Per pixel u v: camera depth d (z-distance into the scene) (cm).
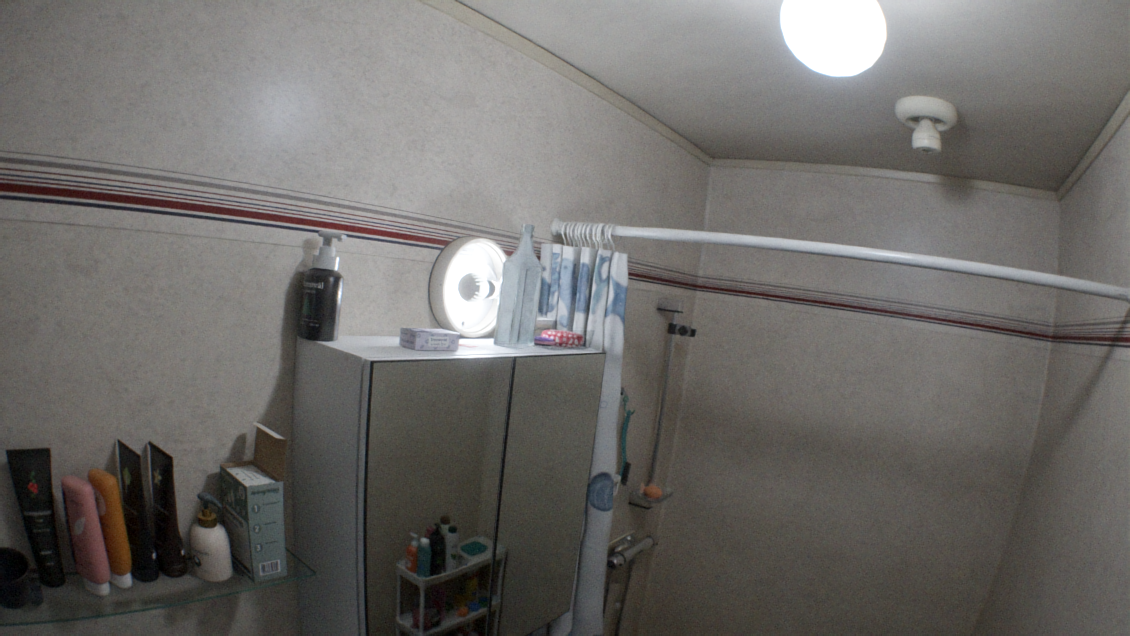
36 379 52.6
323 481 86.1
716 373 214.6
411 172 106.3
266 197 82.5
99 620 58.2
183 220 71.1
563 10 106.8
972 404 161.7
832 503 187.7
